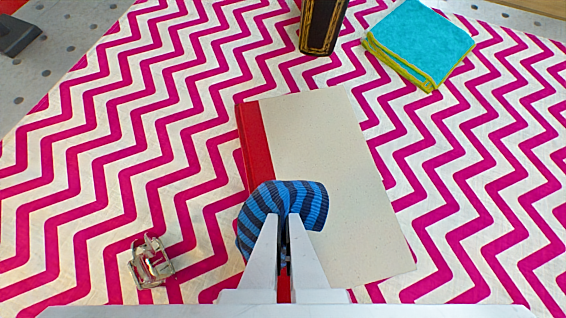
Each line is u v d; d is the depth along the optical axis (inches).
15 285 8.23
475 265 8.86
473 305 2.17
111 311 2.14
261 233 4.63
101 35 12.73
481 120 11.29
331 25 10.62
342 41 13.00
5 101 11.02
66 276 8.37
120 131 10.56
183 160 10.12
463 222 9.44
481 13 14.19
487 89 12.00
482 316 2.06
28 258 8.55
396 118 11.21
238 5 13.87
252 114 9.93
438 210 9.60
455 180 10.11
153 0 13.82
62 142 10.29
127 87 11.47
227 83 11.72
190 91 11.48
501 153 10.65
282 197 5.65
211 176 9.88
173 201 9.45
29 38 12.23
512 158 10.57
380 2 14.29
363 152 9.40
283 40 12.92
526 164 10.48
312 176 8.96
